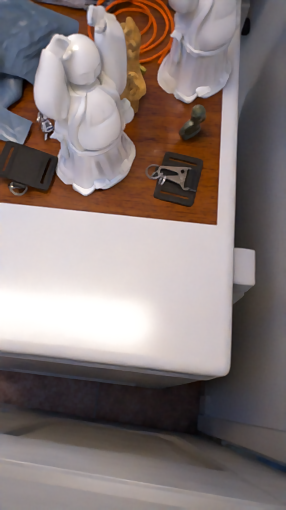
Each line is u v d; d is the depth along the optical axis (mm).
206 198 630
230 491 409
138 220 620
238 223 1141
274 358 761
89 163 583
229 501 371
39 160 635
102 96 495
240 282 611
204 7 547
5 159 624
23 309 579
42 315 576
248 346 927
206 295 584
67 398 1341
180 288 587
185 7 541
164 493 371
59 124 531
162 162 645
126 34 548
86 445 622
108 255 603
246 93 1214
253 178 1038
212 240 610
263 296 862
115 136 532
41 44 653
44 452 465
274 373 753
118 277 592
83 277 593
